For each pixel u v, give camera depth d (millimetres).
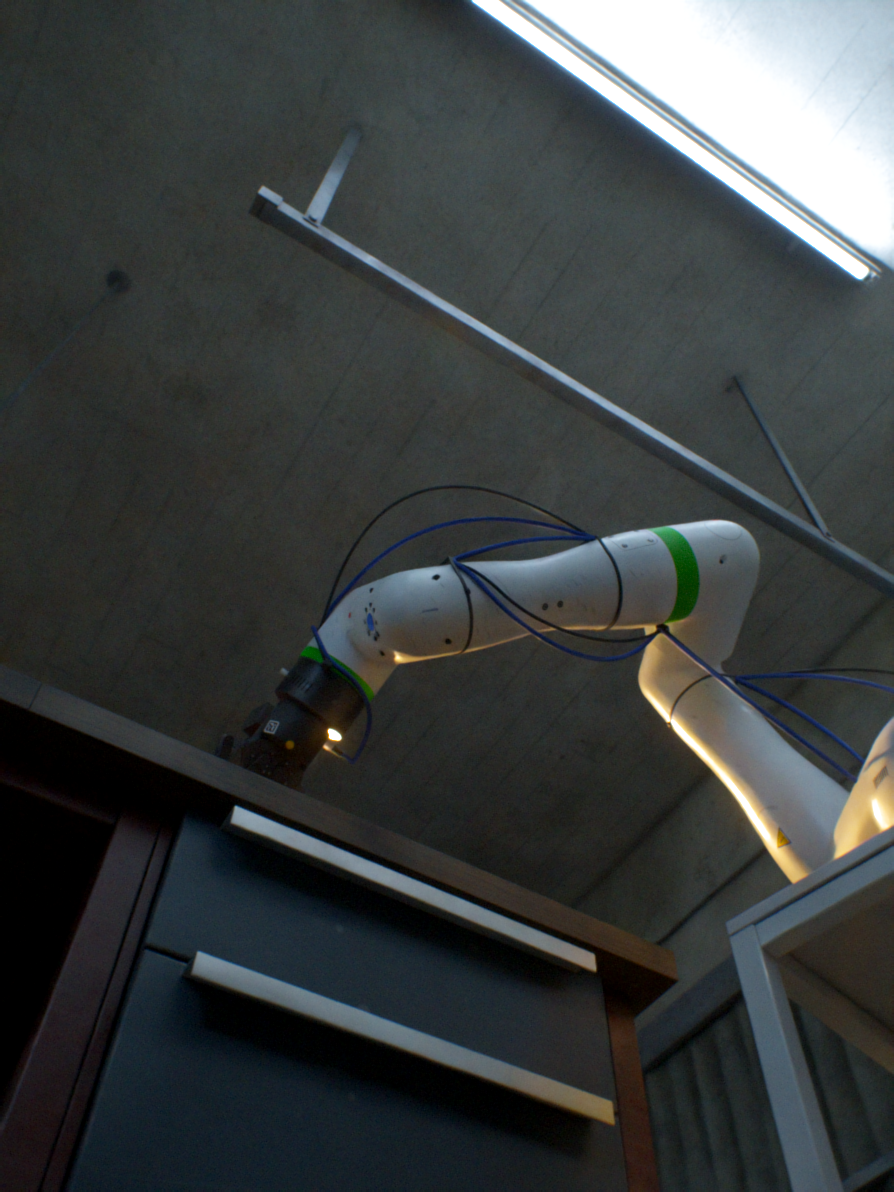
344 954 979
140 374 2921
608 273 2765
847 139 2581
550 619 1230
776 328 2851
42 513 3170
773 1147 2747
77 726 961
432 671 3515
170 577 3301
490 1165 900
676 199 2660
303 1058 876
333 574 3296
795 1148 748
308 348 2880
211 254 2735
